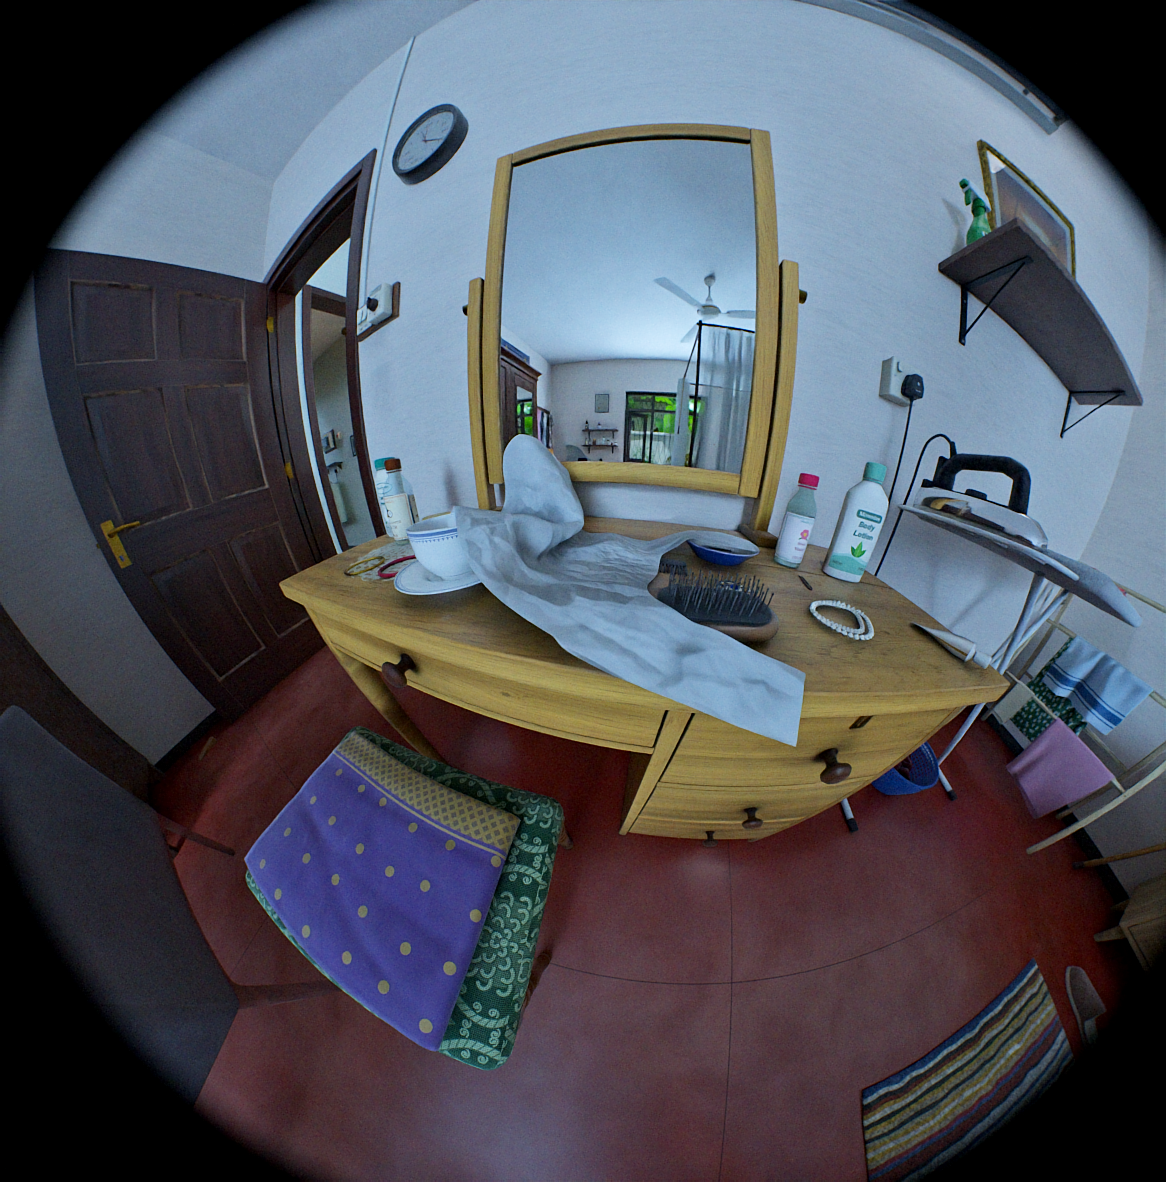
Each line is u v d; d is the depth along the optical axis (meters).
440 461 0.544
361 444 0.527
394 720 0.427
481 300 0.271
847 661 0.139
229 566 0.429
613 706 0.183
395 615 0.174
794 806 0.271
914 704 0.107
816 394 0.325
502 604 0.198
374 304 0.269
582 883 0.389
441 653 0.163
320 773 0.191
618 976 0.201
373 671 0.381
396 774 0.237
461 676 0.210
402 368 0.413
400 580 0.198
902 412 0.271
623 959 0.234
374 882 0.113
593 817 0.544
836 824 0.424
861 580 0.286
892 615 0.196
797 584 0.257
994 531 0.117
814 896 0.278
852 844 0.356
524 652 0.149
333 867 0.104
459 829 0.197
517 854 0.204
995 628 0.377
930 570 0.406
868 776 0.206
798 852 0.391
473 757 0.665
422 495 0.605
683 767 0.222
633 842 0.484
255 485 0.490
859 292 0.175
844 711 0.121
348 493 2.198
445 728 0.739
